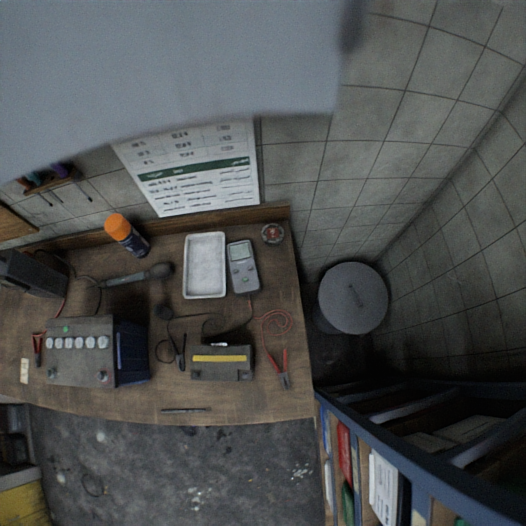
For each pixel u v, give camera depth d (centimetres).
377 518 45.2
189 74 11.2
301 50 10.4
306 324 155.7
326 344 150.5
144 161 50.9
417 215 90.1
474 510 12.4
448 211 71.5
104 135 13.8
